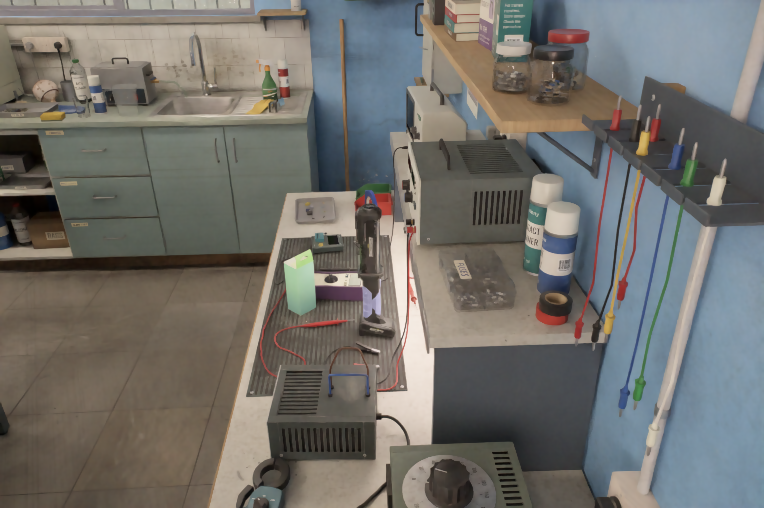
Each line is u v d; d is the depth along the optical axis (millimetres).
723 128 643
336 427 1157
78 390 2659
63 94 3506
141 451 2343
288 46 3593
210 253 3526
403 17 3549
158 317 3144
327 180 3990
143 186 3328
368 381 1199
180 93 3667
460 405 1094
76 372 2767
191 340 2965
